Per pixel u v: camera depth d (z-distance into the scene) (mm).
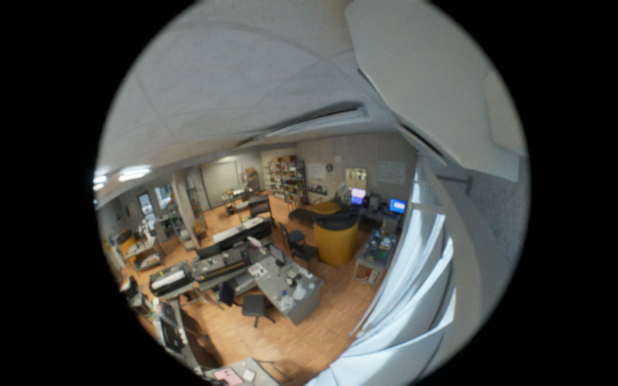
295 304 1181
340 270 2407
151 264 1275
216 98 423
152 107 170
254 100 594
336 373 121
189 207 3531
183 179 3579
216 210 5689
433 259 164
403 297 253
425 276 159
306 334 1146
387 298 508
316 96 673
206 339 569
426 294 124
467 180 154
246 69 294
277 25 132
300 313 1273
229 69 258
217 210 5687
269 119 1100
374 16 52
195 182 4982
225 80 313
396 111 104
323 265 2597
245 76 337
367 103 785
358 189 3715
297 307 1194
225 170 6166
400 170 2947
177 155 1501
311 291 1366
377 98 662
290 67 344
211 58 167
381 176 3366
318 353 809
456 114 59
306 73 401
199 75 210
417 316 94
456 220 82
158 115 250
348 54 270
